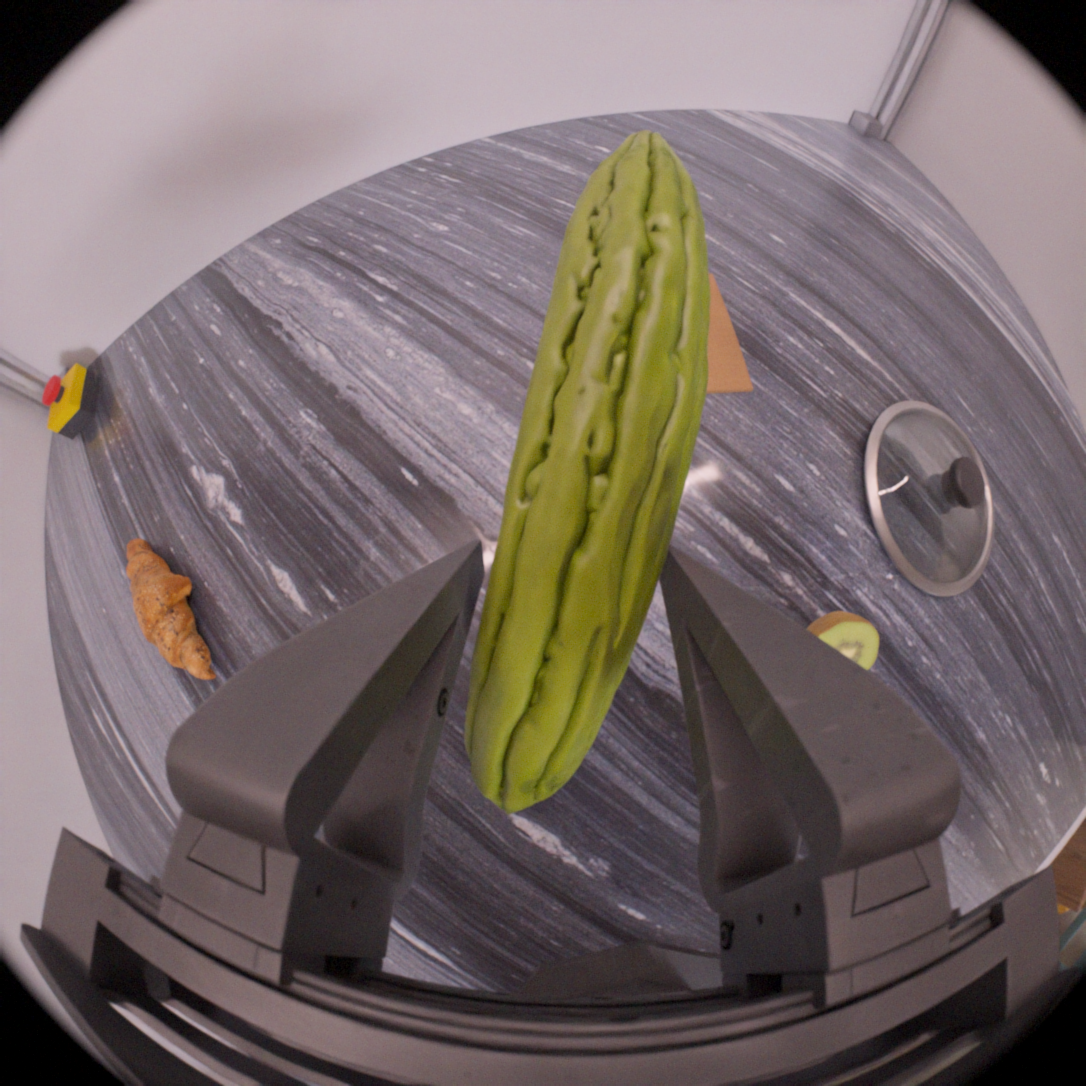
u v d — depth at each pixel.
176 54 0.111
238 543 0.329
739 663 0.063
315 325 0.359
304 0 0.133
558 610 0.087
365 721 0.055
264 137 0.275
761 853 0.065
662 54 0.304
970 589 0.290
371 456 0.333
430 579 0.085
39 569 0.334
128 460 0.354
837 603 0.297
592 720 0.094
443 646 0.089
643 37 0.277
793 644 0.063
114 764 0.301
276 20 0.142
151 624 0.278
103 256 0.272
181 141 0.216
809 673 0.056
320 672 0.056
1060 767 0.240
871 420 0.318
